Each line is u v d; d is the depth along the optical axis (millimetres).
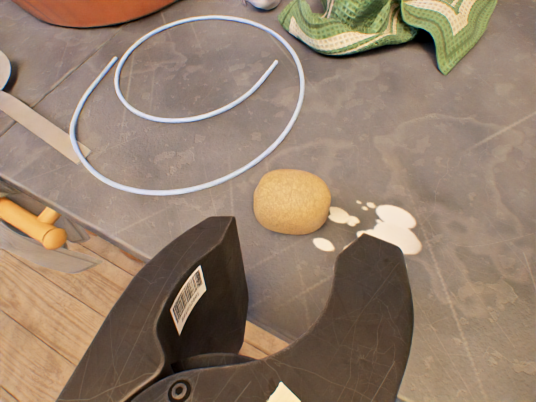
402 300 95
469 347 181
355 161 249
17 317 1053
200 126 278
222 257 130
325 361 78
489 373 174
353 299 95
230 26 346
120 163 265
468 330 185
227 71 311
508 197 224
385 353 79
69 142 274
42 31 369
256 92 293
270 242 221
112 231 234
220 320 140
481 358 178
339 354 79
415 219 221
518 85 275
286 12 316
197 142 270
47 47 353
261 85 298
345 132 263
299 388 73
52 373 962
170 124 282
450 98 273
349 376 75
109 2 326
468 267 203
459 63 293
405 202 228
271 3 338
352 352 79
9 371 973
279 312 198
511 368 174
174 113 288
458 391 171
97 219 240
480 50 300
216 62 318
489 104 267
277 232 224
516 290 194
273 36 332
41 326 1033
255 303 202
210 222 144
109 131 283
